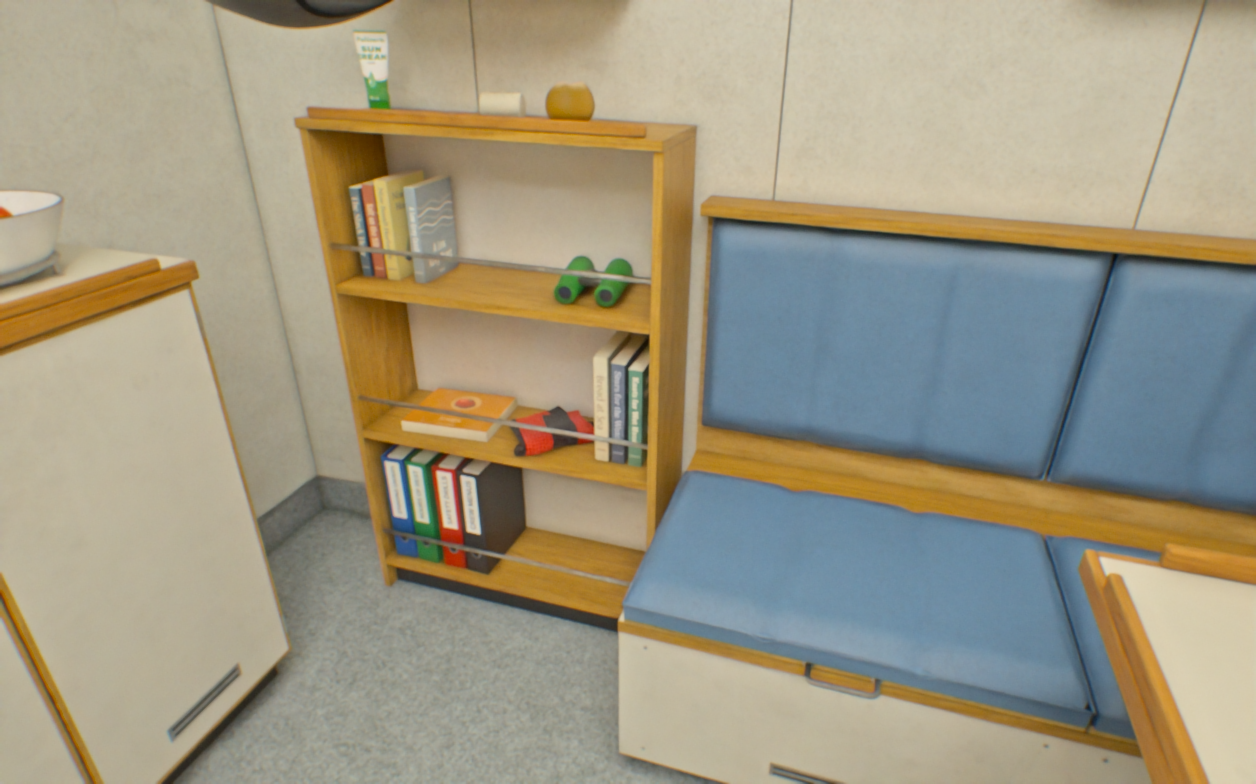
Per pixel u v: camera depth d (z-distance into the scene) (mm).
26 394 926
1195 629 678
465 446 1528
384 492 1694
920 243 1233
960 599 1115
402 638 1630
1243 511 1277
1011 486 1429
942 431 1352
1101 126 1144
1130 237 1135
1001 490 1438
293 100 1543
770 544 1229
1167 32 1070
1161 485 1273
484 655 1591
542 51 1348
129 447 1072
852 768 1152
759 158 1316
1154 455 1254
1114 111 1131
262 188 1662
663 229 1195
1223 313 1131
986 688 992
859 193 1292
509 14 1337
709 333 1424
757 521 1282
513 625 1672
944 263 1221
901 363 1317
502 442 1545
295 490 1943
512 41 1356
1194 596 719
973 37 1143
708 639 1116
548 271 1290
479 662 1573
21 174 1212
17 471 929
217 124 1555
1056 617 1084
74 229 1305
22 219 948
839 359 1352
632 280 1249
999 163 1208
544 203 1464
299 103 1542
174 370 1125
